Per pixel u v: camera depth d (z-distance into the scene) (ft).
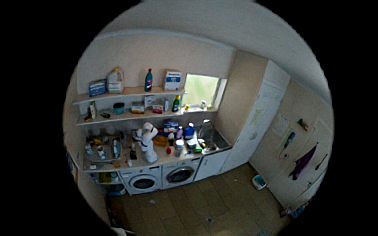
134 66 3.909
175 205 5.754
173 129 5.440
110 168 3.651
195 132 6.938
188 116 6.683
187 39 4.165
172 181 5.962
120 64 3.538
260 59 4.362
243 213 5.804
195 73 5.329
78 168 2.346
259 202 6.554
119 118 4.093
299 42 0.815
